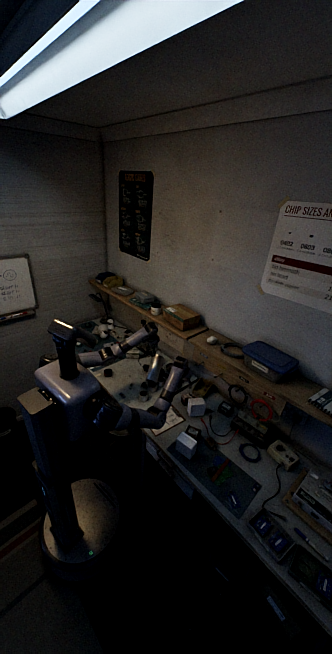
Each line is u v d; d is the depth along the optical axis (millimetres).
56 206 1935
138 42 496
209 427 1481
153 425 1187
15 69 798
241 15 575
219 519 1847
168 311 1667
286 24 597
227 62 791
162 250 1793
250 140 1147
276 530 1044
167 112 1352
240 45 694
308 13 556
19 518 1784
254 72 846
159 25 449
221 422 1518
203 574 1579
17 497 1904
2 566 1560
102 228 2252
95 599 1460
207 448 1358
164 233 1730
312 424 1309
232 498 1142
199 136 1331
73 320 2444
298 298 1183
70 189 1950
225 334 1576
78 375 1068
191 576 1568
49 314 2257
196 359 1533
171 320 1662
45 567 1566
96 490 1732
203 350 1456
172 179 1546
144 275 2036
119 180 1934
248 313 1410
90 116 1541
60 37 629
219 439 1414
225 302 1507
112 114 1466
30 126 1632
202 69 847
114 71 902
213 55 754
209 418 1539
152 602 1462
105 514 1610
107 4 493
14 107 1034
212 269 1511
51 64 714
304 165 1020
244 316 1435
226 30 633
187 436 1300
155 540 1718
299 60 753
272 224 1178
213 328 1638
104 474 2089
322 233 1039
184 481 1329
